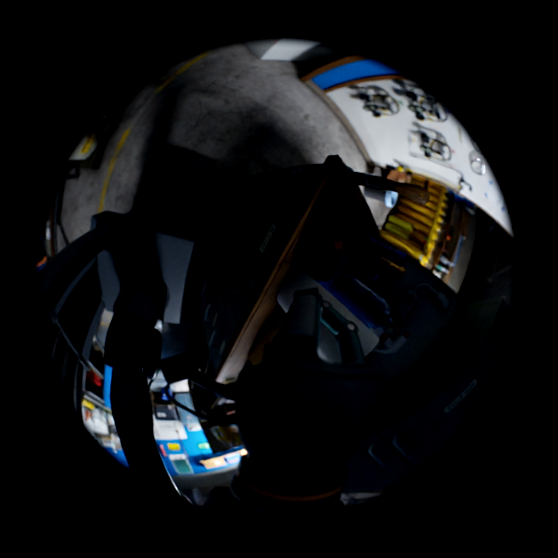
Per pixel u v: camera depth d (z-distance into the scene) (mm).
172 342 1324
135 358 122
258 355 407
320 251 288
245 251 469
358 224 344
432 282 310
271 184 426
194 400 1406
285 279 319
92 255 82
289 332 66
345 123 712
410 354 325
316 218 261
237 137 604
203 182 716
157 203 474
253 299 326
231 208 759
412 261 390
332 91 327
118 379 75
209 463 805
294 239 266
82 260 56
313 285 295
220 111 399
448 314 228
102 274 159
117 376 77
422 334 308
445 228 1432
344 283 328
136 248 205
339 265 357
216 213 899
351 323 113
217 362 553
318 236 266
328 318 121
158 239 230
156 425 1078
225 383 552
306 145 832
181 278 312
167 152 441
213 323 641
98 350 531
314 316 74
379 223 2166
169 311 338
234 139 607
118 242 163
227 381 508
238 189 760
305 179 294
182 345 1438
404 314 373
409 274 399
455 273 1258
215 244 868
